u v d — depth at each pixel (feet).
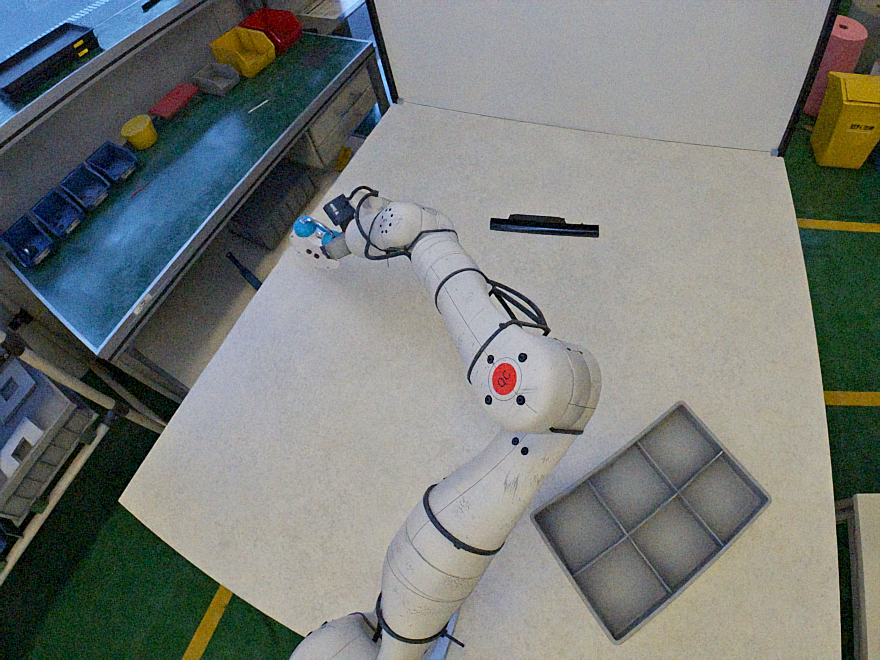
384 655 0.691
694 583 1.394
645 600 1.347
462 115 4.692
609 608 1.330
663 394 2.309
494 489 1.011
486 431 2.166
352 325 2.736
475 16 4.038
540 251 3.293
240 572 1.341
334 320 2.757
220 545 1.435
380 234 1.921
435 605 0.777
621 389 2.362
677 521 1.667
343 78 5.308
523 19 3.926
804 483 1.725
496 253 3.286
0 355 1.661
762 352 2.454
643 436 2.086
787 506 1.640
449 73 4.492
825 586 1.251
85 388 2.200
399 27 4.341
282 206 5.218
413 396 2.338
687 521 1.660
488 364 1.145
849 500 1.813
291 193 5.390
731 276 2.978
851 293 4.783
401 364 2.518
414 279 3.083
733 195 3.628
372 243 2.012
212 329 4.043
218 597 2.139
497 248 3.325
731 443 1.998
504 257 3.254
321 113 4.986
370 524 1.673
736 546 1.517
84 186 3.487
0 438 1.795
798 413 2.074
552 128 4.487
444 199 3.750
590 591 1.407
